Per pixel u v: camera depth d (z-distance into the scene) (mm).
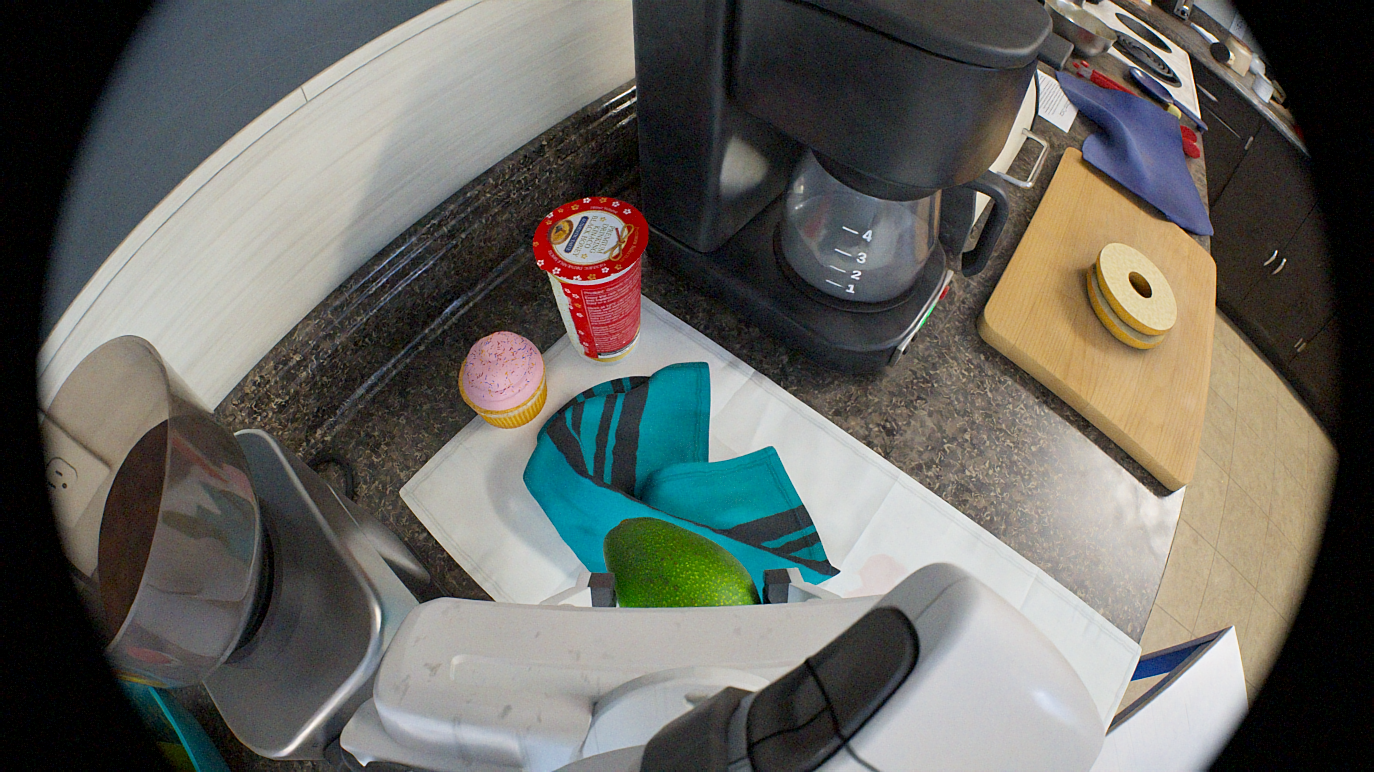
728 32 281
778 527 367
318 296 359
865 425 414
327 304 361
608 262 342
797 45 250
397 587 224
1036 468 395
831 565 350
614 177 536
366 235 368
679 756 74
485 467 391
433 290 431
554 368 433
